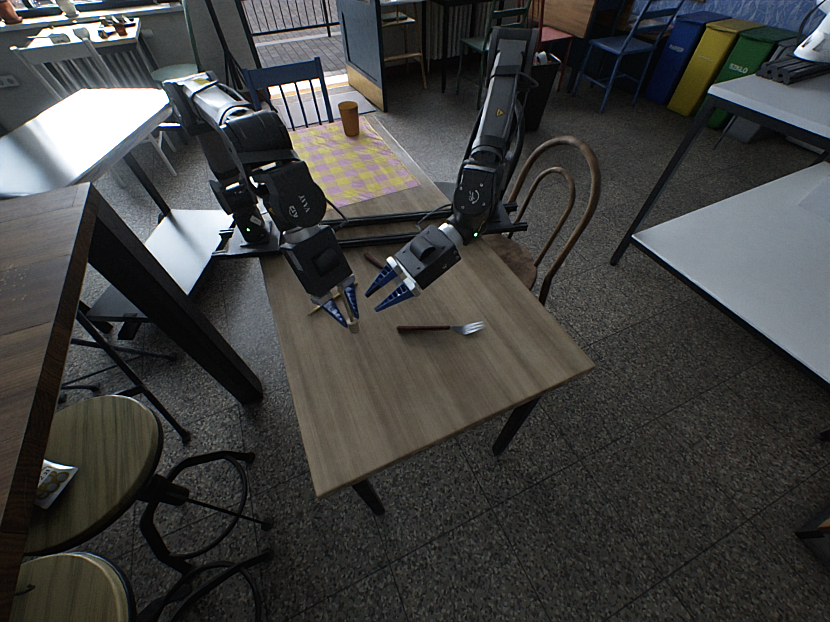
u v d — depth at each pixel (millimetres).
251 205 859
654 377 1502
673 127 2947
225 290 1878
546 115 3146
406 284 567
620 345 1607
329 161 1239
